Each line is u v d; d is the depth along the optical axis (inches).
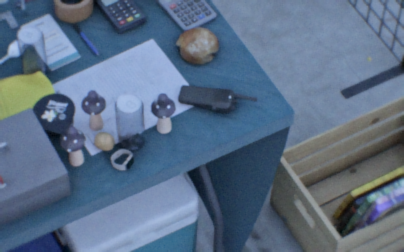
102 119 104.54
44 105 103.49
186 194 119.54
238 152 119.40
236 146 105.66
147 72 109.02
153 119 105.62
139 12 112.35
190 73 108.99
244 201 121.34
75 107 103.11
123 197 102.36
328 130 128.61
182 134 104.62
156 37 111.73
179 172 104.00
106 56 110.22
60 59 109.55
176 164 102.69
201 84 108.19
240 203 122.11
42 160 98.43
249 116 105.93
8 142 99.57
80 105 106.56
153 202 118.91
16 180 97.15
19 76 107.28
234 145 105.34
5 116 105.53
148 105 106.61
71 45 110.63
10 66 109.40
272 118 105.81
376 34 149.56
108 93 107.44
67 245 120.43
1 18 112.96
